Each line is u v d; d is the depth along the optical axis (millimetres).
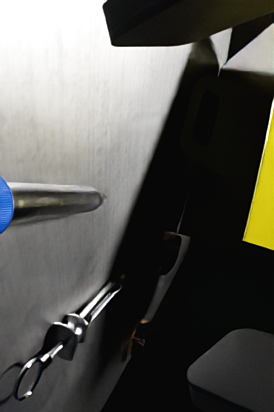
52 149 163
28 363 184
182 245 641
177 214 501
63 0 132
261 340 74
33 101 139
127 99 223
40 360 194
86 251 239
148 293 487
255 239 296
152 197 351
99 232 250
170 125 331
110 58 185
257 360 68
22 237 162
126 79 212
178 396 6091
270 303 2760
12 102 127
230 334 79
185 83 335
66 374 277
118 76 201
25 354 199
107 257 282
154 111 278
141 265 397
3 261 153
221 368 68
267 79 327
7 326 172
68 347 223
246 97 363
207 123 456
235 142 360
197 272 3003
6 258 155
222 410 61
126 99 222
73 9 141
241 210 309
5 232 149
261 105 326
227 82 371
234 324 2577
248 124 342
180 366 2262
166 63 268
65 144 172
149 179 322
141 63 225
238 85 374
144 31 53
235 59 422
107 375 418
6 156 134
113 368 436
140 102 245
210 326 2553
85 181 205
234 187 334
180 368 2257
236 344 75
